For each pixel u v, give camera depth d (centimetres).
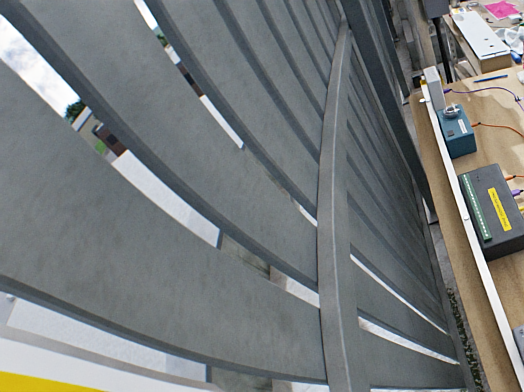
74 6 5.2
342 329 30.1
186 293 13.7
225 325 16.5
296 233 32.2
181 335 12.0
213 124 20.5
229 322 17.0
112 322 7.3
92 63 7.3
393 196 99.5
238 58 25.7
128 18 9.6
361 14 79.5
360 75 97.4
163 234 13.0
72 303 5.3
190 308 13.6
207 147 19.4
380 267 61.3
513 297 65.2
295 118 39.6
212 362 14.0
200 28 18.6
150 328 9.8
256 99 29.0
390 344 50.1
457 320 139.9
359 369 29.9
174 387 5.3
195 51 18.0
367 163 77.3
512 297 65.2
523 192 80.5
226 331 16.3
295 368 22.8
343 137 52.7
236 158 23.6
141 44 11.3
